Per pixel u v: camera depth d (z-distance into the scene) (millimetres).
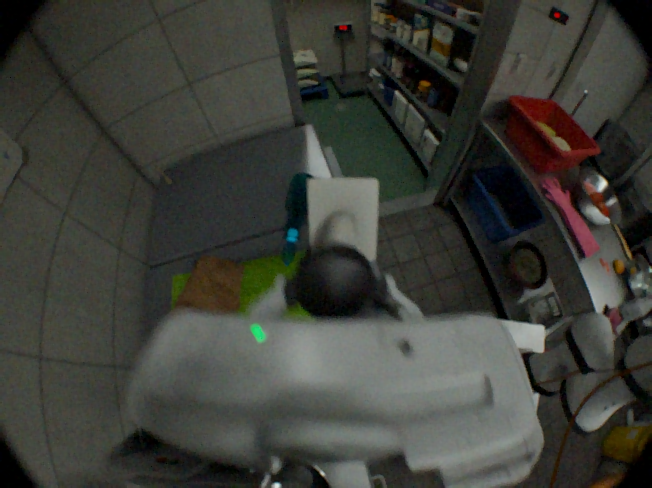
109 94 490
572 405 239
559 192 738
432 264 1572
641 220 895
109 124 580
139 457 330
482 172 1327
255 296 594
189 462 345
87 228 503
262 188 747
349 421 77
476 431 64
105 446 313
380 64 1794
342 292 133
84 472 209
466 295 1456
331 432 61
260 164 796
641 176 954
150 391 75
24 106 227
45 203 345
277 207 709
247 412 79
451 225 1687
